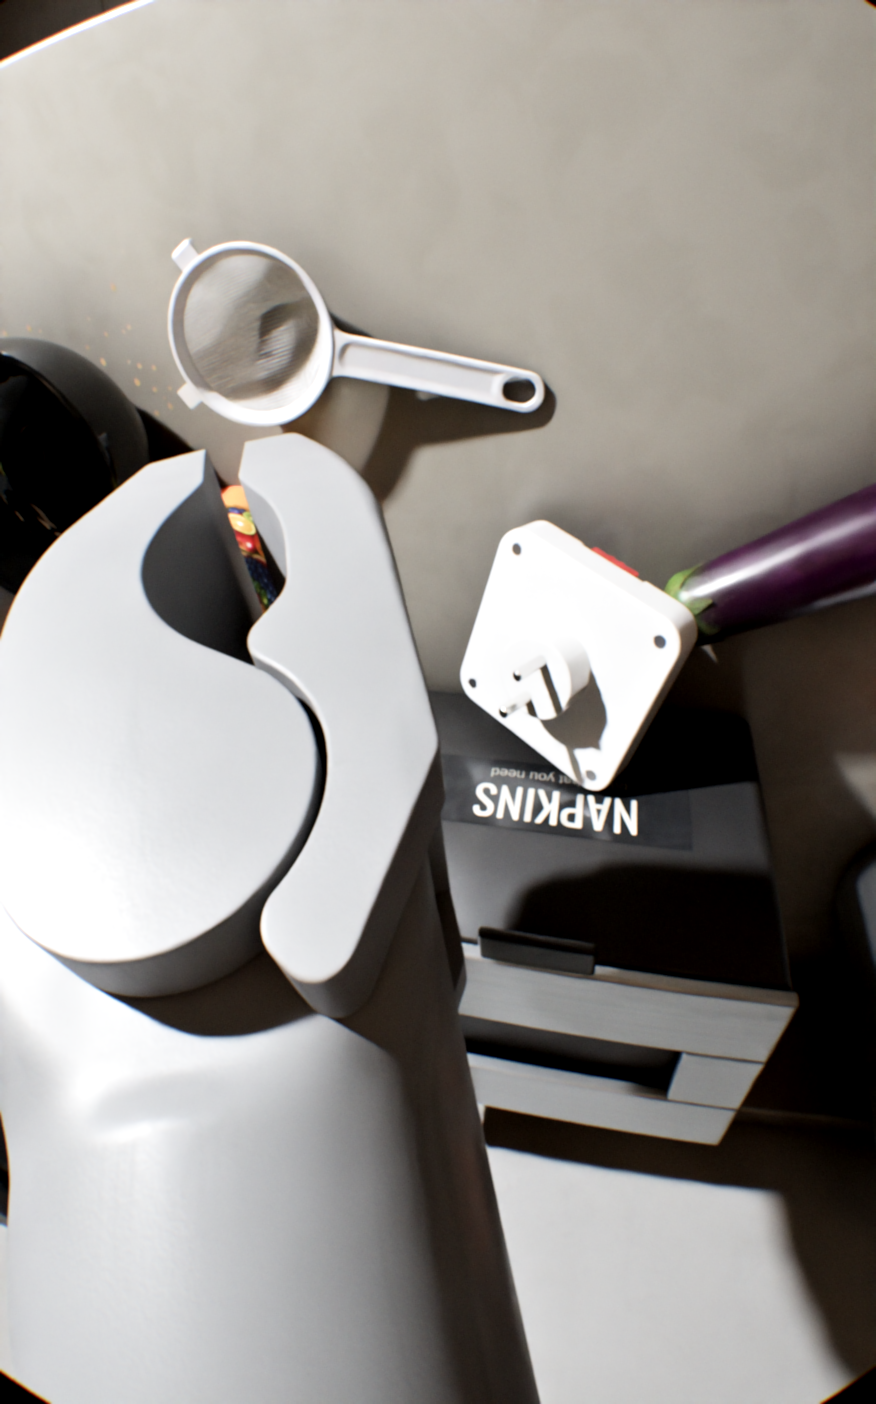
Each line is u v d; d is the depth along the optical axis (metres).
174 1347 0.052
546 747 0.312
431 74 0.215
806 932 0.434
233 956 0.074
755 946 0.243
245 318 0.280
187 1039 0.073
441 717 0.357
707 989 0.233
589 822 0.295
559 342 0.261
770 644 0.317
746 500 0.279
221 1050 0.072
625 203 0.226
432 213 0.243
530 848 0.287
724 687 0.337
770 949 0.241
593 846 0.285
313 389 0.279
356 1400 0.051
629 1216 0.381
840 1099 0.392
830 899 0.410
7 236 0.280
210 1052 0.072
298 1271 0.057
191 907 0.070
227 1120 0.065
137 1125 0.065
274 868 0.073
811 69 0.186
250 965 0.078
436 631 0.359
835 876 0.397
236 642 0.153
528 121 0.217
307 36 0.214
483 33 0.204
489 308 0.259
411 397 0.288
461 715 0.357
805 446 0.260
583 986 0.245
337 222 0.252
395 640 0.093
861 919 0.357
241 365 0.289
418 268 0.256
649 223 0.228
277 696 0.088
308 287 0.253
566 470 0.291
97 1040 0.073
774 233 0.220
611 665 0.274
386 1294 0.059
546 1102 0.317
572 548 0.278
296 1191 0.062
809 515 0.260
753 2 0.178
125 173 0.255
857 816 0.366
